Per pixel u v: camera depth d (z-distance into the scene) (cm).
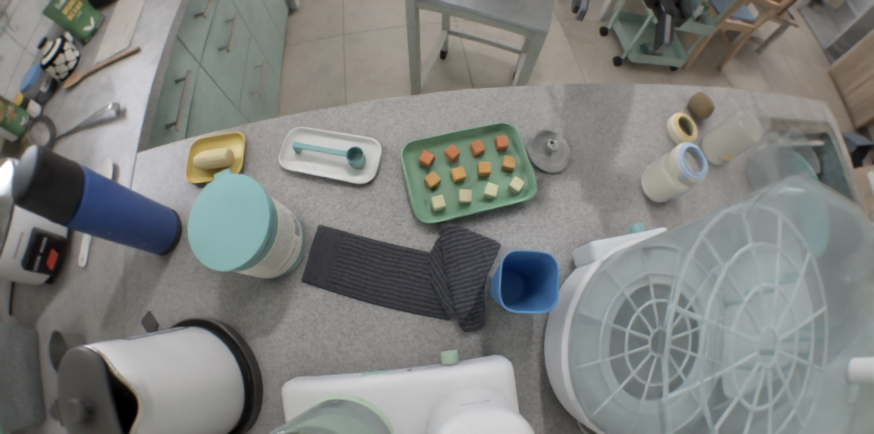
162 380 24.4
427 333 41.4
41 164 20.2
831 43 170.5
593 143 48.1
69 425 17.3
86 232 28.7
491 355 38.9
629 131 48.7
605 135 48.5
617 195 45.9
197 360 30.9
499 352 40.6
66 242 41.7
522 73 95.4
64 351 38.0
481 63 156.3
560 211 45.3
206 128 80.7
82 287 42.4
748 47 169.3
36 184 19.8
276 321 41.8
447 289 41.8
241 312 42.0
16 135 44.4
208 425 29.0
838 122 156.4
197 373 29.5
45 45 45.5
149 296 42.4
